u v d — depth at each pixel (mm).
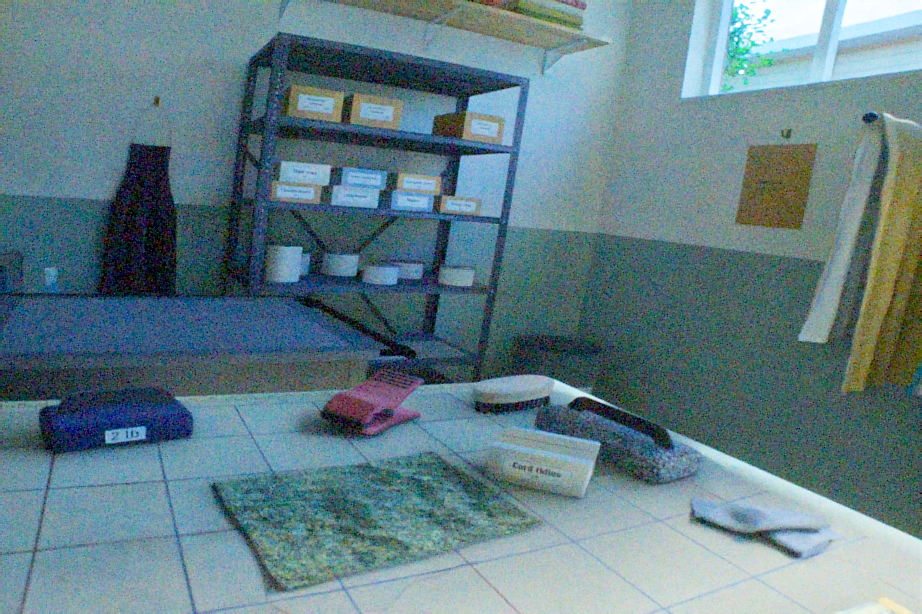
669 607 401
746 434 2237
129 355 989
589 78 2816
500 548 472
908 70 1740
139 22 1989
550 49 2644
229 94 2183
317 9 2227
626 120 2871
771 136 2184
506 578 429
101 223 2114
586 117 2863
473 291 2271
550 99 2755
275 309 1516
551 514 537
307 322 1393
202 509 494
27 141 1943
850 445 1881
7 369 911
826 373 1974
